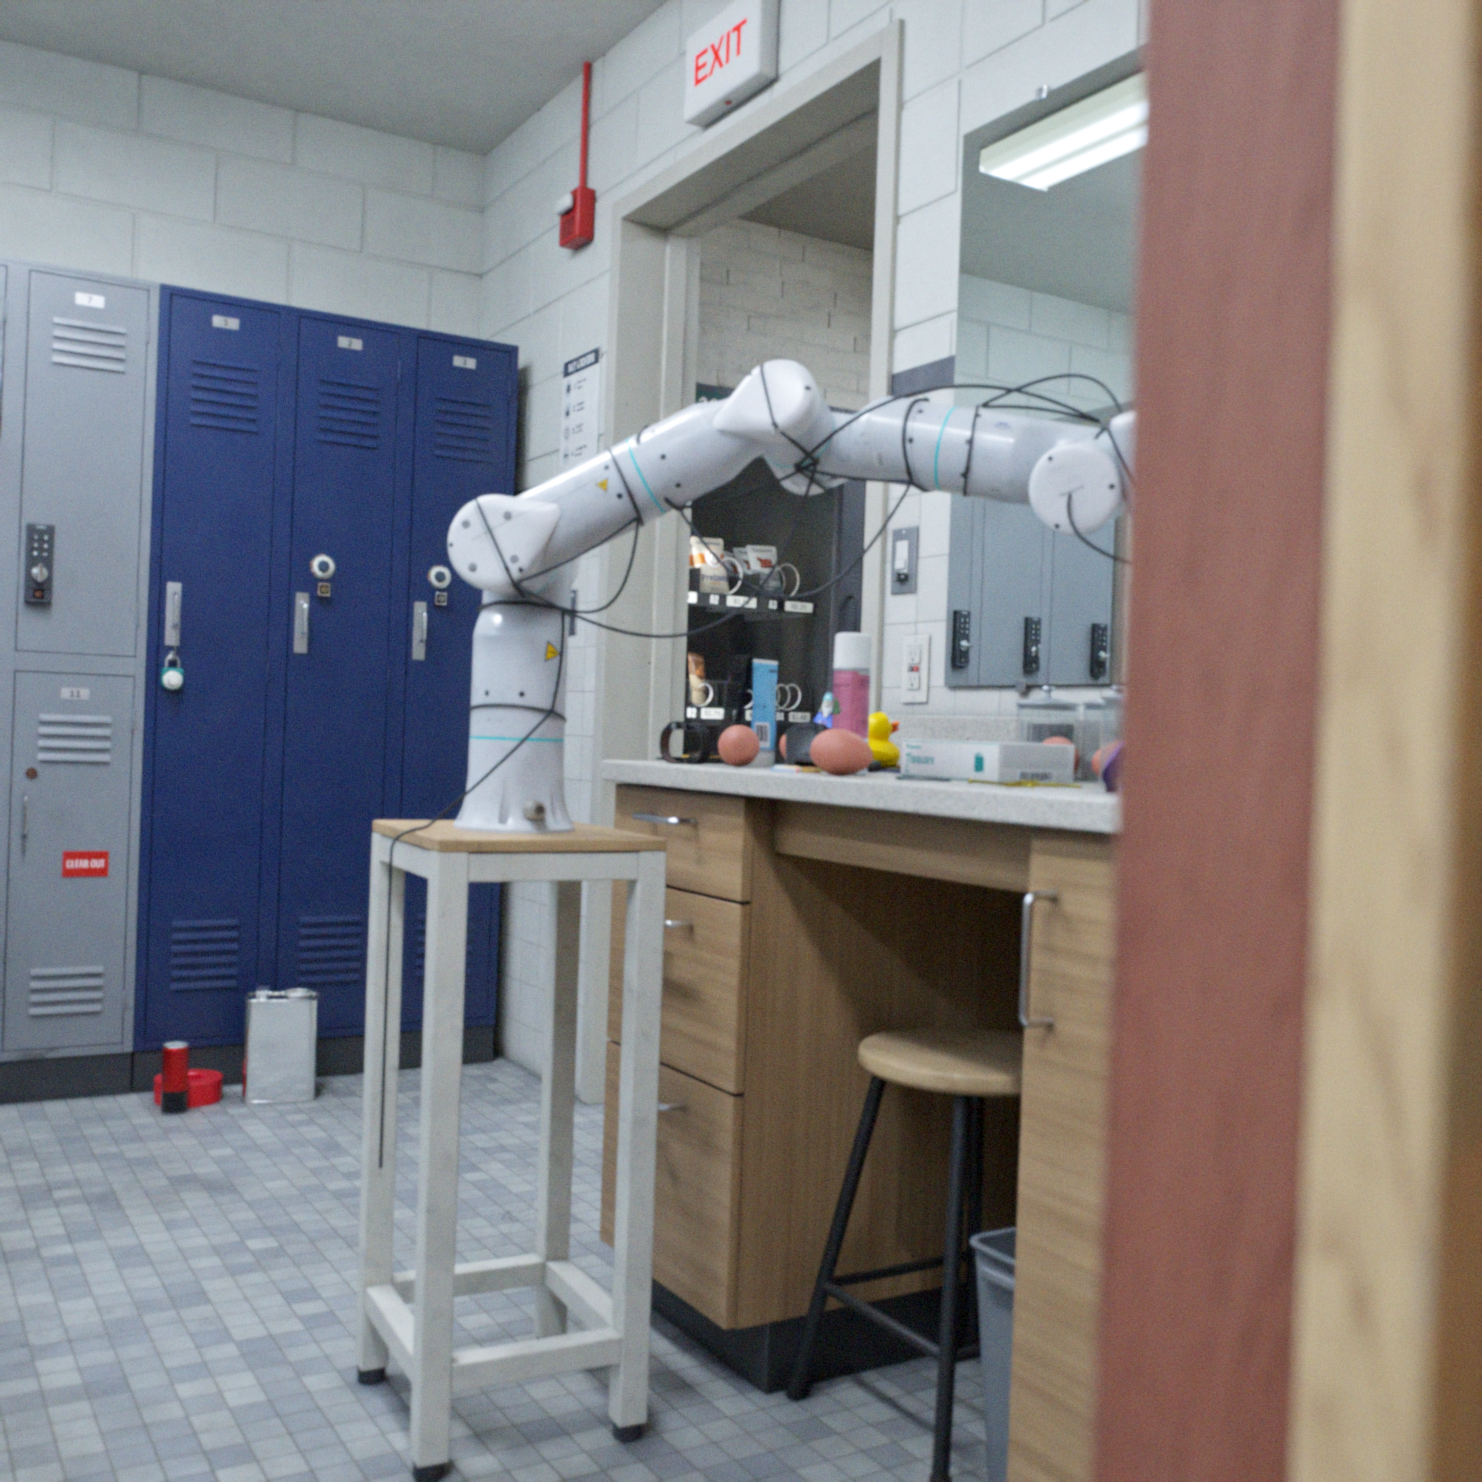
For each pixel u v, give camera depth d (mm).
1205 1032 344
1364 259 300
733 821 2009
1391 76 296
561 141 3897
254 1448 1820
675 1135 2122
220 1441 1835
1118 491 1576
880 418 1779
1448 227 284
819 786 1795
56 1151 3013
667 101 3382
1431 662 285
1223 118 348
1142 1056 361
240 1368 2043
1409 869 287
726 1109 2002
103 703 3442
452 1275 1761
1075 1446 1423
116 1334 2138
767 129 2993
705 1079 2053
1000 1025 2228
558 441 3851
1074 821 1421
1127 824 367
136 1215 2649
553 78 3835
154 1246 2499
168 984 3529
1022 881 1583
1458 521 282
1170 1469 349
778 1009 2020
